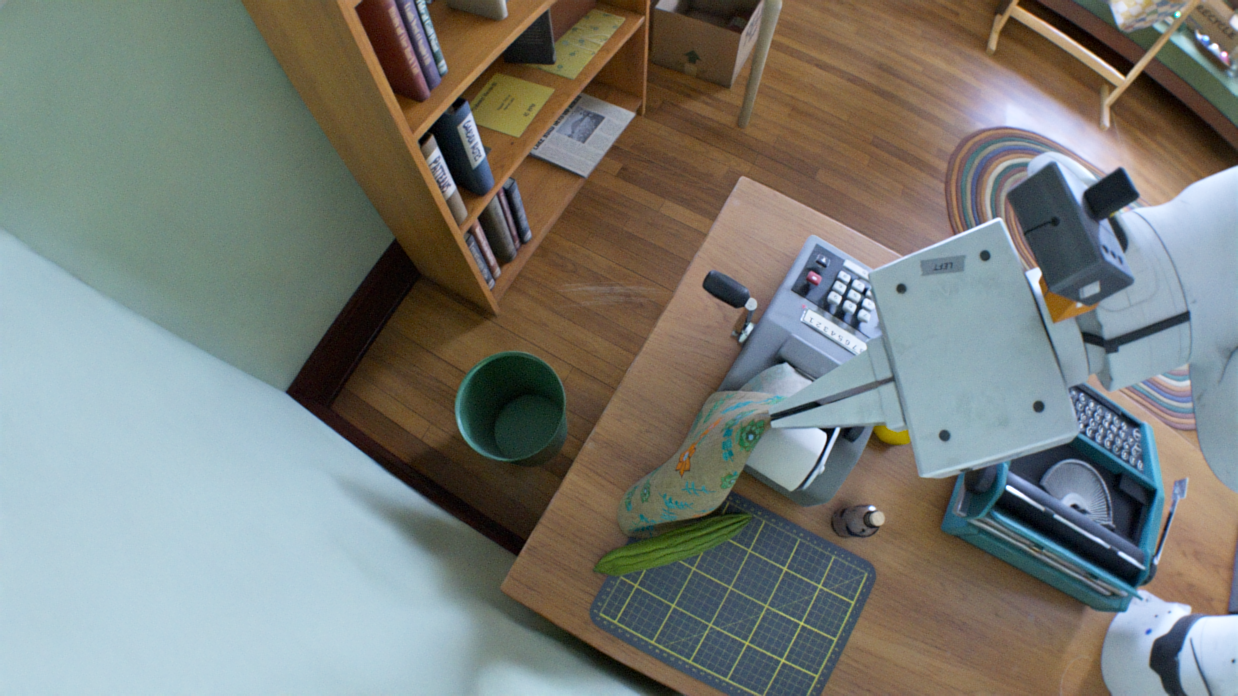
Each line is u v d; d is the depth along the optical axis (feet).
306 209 3.514
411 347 4.980
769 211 2.557
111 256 2.209
